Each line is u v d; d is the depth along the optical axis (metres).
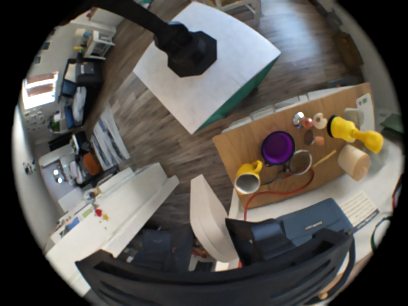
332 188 0.343
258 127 0.410
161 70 0.410
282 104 0.743
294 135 0.377
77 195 2.541
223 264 0.302
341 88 0.329
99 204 0.725
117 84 1.448
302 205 0.393
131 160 1.884
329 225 0.152
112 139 1.879
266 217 0.454
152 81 0.437
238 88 0.365
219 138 0.467
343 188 0.290
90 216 0.587
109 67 1.384
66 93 1.253
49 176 1.573
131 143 1.739
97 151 2.303
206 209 0.113
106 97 1.616
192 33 0.260
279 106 0.804
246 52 0.309
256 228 0.059
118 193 0.962
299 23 0.534
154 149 1.620
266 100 1.031
